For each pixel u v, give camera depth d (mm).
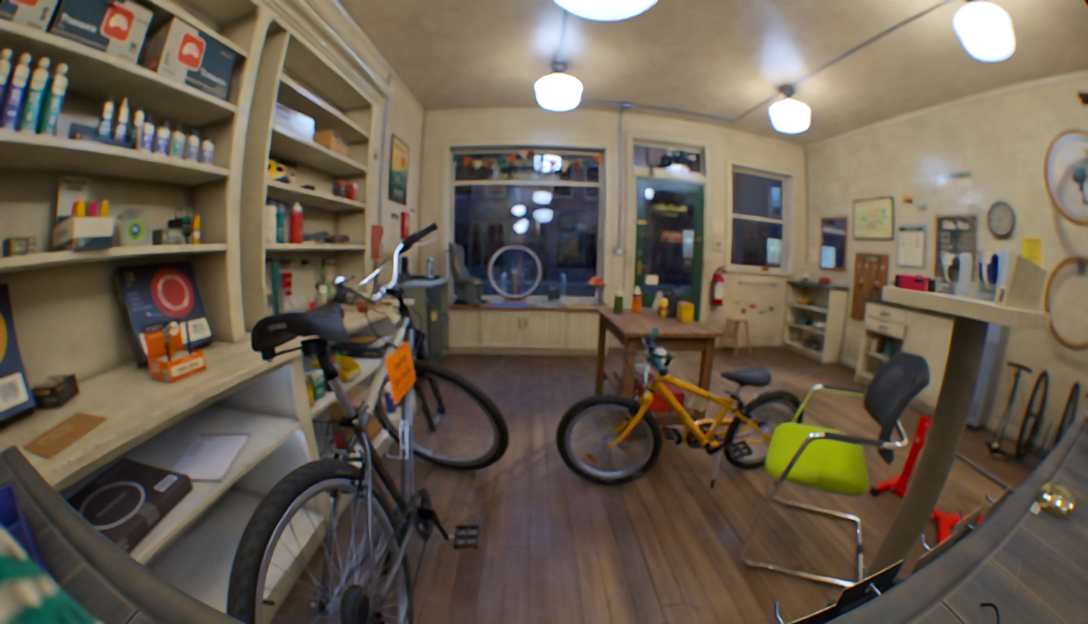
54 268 394
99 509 350
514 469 1861
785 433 1241
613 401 1597
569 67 2945
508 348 4087
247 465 801
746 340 4180
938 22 897
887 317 2554
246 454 849
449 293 4534
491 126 4036
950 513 921
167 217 870
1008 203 1252
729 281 4425
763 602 882
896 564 178
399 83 3044
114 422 388
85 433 311
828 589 843
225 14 783
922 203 2286
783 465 1042
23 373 238
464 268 4261
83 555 97
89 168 441
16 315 256
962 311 305
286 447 1162
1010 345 1333
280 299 1261
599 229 4453
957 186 1801
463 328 4036
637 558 1203
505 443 1611
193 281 962
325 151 1613
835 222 3703
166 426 523
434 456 1817
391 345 1179
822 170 3831
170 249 732
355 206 2100
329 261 2119
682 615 903
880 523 1077
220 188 986
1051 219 821
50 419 281
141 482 510
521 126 4046
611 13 874
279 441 979
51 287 387
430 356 3166
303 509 1198
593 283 4128
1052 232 831
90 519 307
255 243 1209
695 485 1667
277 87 1108
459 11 2015
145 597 108
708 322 4509
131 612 88
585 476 1728
